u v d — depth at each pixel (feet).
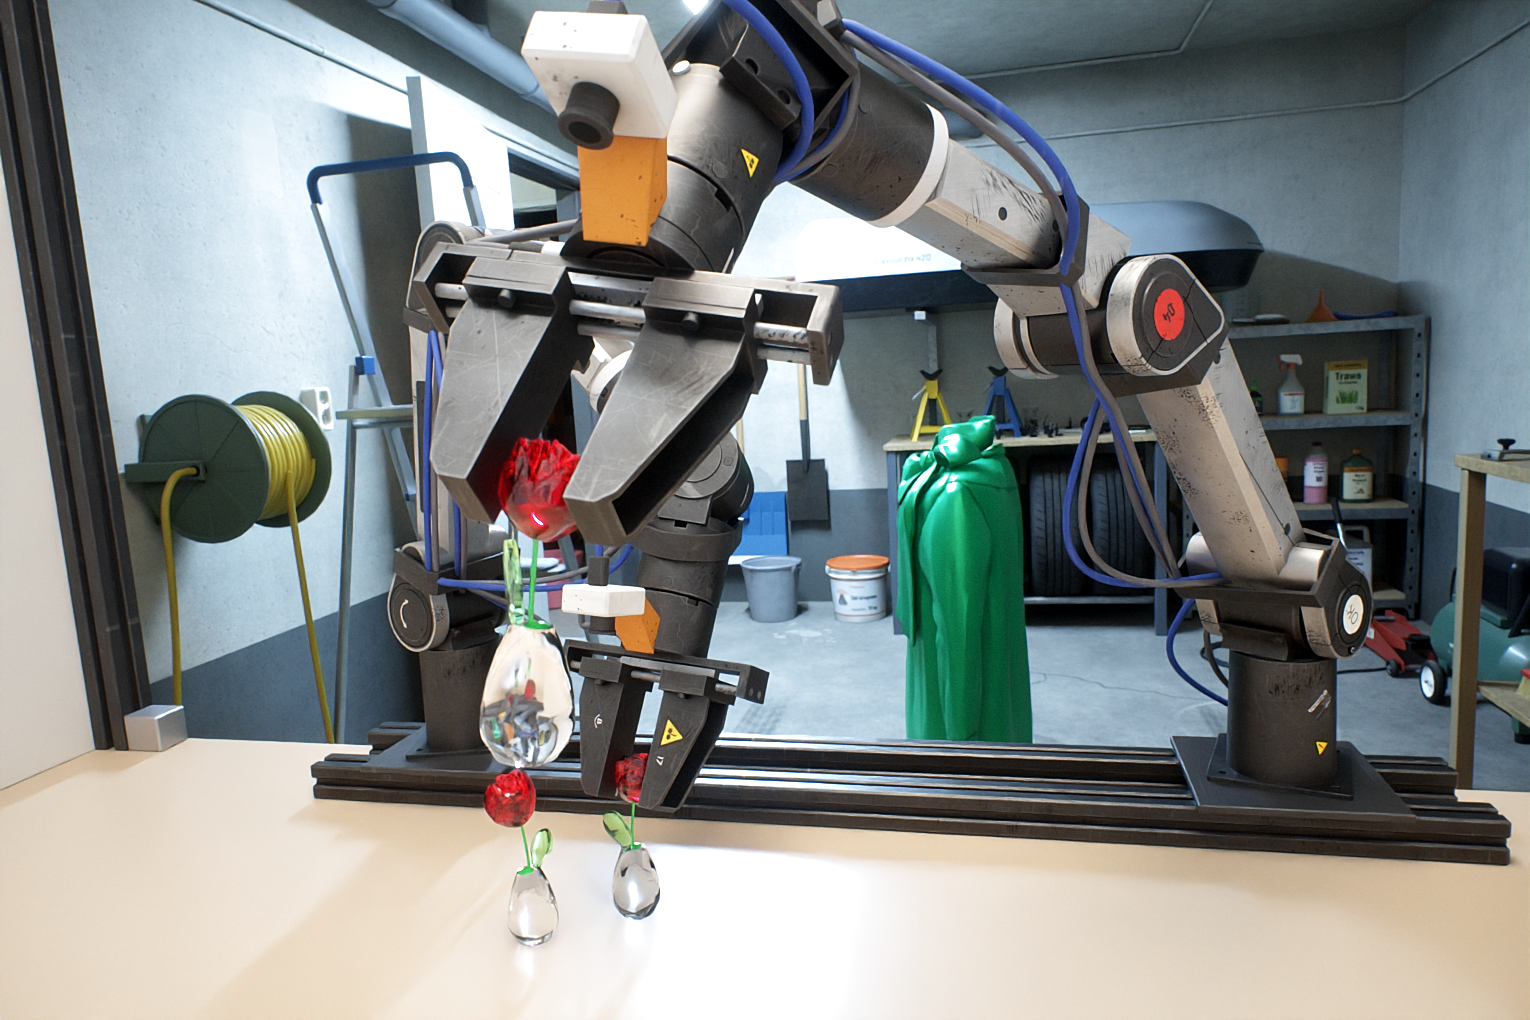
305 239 8.722
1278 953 1.854
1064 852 2.274
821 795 2.452
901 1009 1.756
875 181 1.435
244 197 8.019
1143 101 13.941
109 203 6.787
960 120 14.044
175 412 6.714
